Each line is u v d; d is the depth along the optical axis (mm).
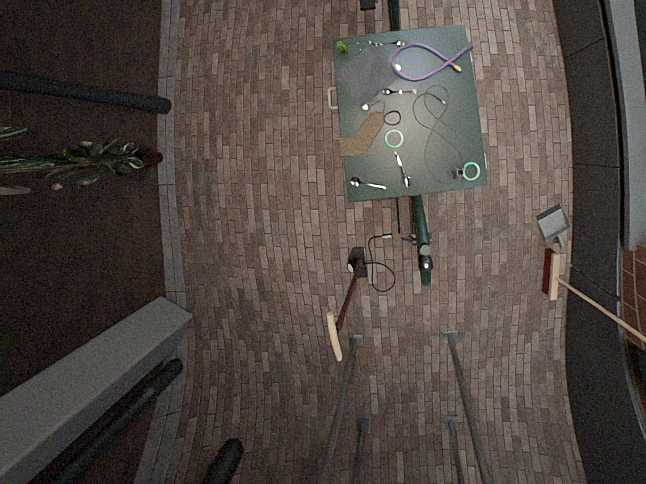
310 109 1409
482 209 1384
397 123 716
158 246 1397
